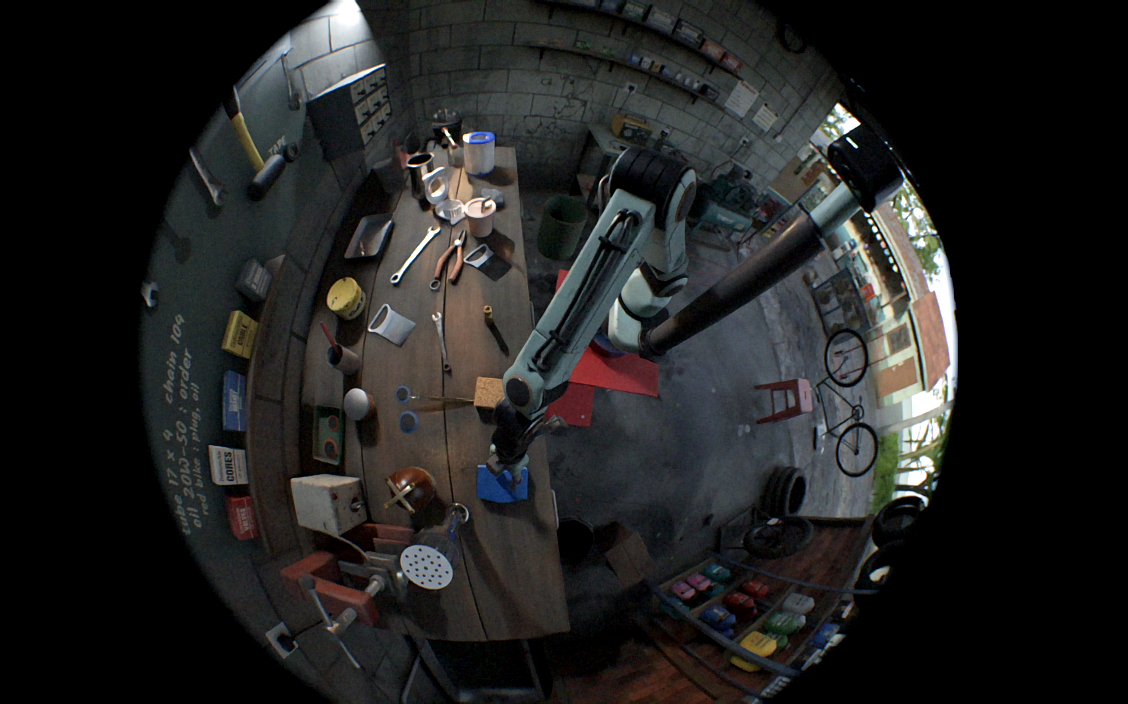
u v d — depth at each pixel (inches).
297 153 9.53
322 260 20.87
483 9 14.00
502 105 42.71
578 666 24.66
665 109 42.75
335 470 15.56
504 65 31.17
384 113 18.19
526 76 35.06
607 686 16.44
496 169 29.37
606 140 46.09
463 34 20.14
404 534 14.74
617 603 40.67
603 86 38.19
